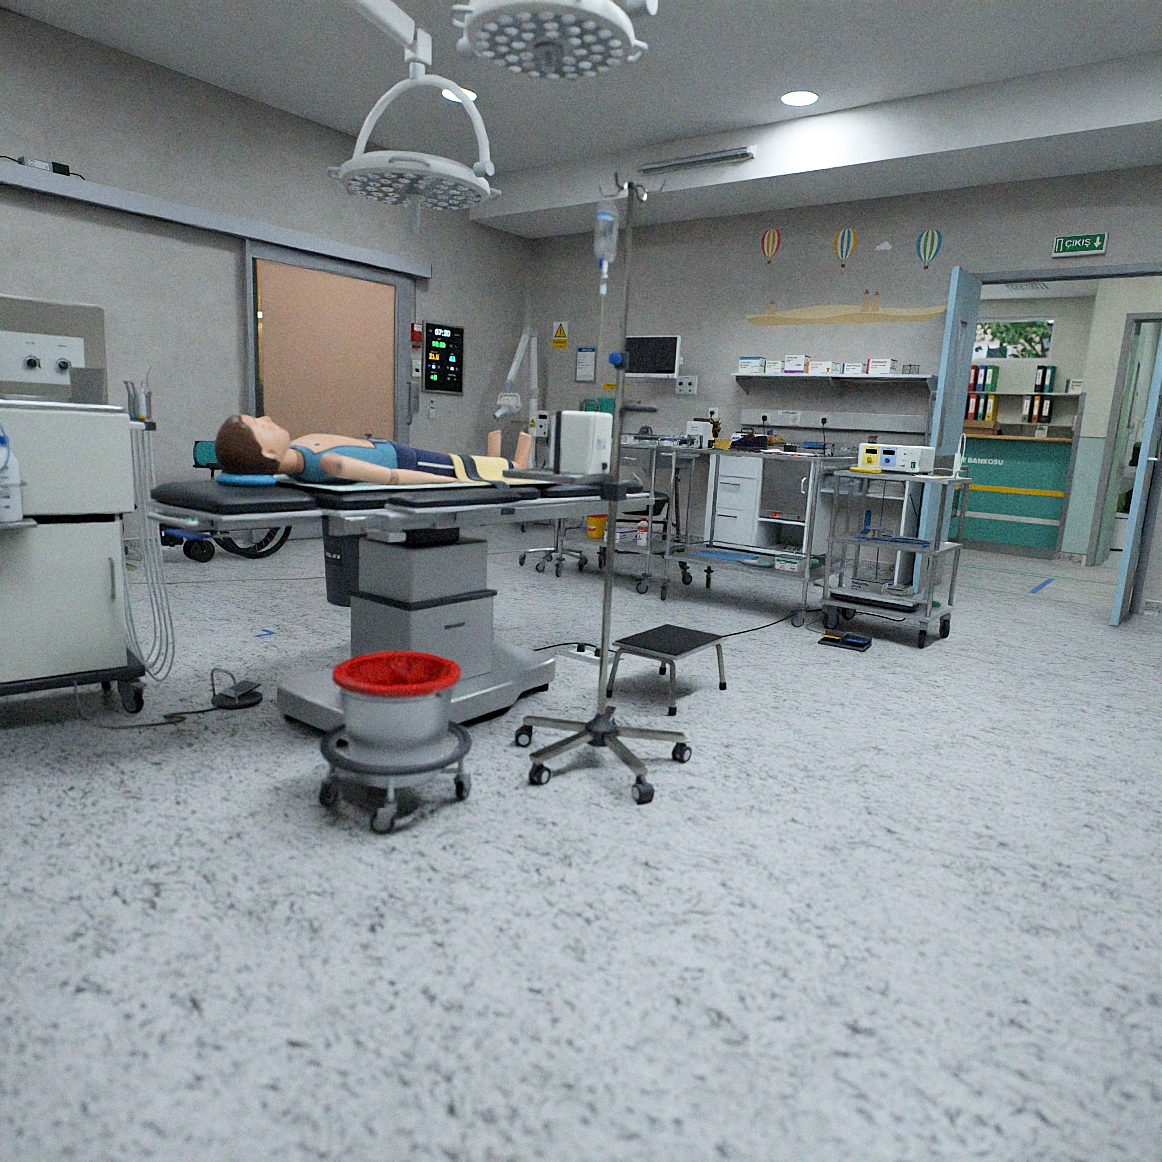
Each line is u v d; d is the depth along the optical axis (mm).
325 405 6373
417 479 2473
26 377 2588
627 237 2211
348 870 1843
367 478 2350
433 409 7268
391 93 2989
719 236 6718
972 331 5574
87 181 4798
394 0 4163
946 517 5788
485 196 3029
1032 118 4619
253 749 2460
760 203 6252
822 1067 1344
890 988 1546
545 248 7817
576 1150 1166
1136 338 6989
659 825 2129
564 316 7773
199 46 4829
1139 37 4125
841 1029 1433
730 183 5787
